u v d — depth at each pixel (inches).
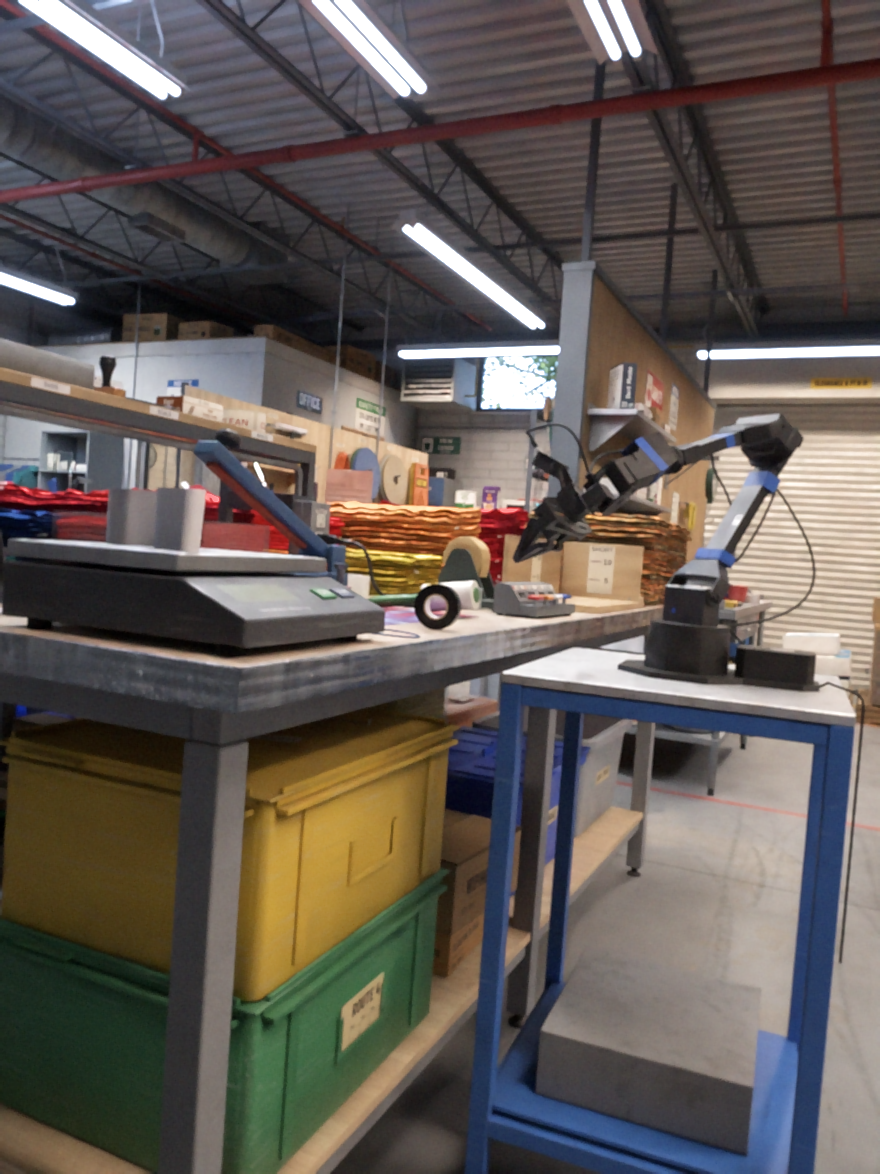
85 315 388.04
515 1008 78.04
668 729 168.93
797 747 213.90
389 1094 55.30
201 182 257.70
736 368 331.11
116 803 45.96
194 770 37.31
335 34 134.59
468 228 235.93
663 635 55.43
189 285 313.51
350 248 310.47
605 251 291.13
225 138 229.65
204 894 37.09
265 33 180.59
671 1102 51.17
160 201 250.50
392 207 269.64
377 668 42.05
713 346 316.97
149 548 40.19
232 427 67.43
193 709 37.59
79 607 38.44
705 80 184.70
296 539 66.54
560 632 67.47
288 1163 46.54
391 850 54.42
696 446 55.03
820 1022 45.72
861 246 270.15
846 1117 68.44
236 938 42.88
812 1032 45.86
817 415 333.41
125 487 329.83
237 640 35.04
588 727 121.68
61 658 36.51
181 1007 37.62
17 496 85.77
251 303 388.78
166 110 192.31
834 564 331.41
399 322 404.04
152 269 297.14
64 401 53.30
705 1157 49.41
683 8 162.78
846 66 143.69
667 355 231.76
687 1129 50.85
